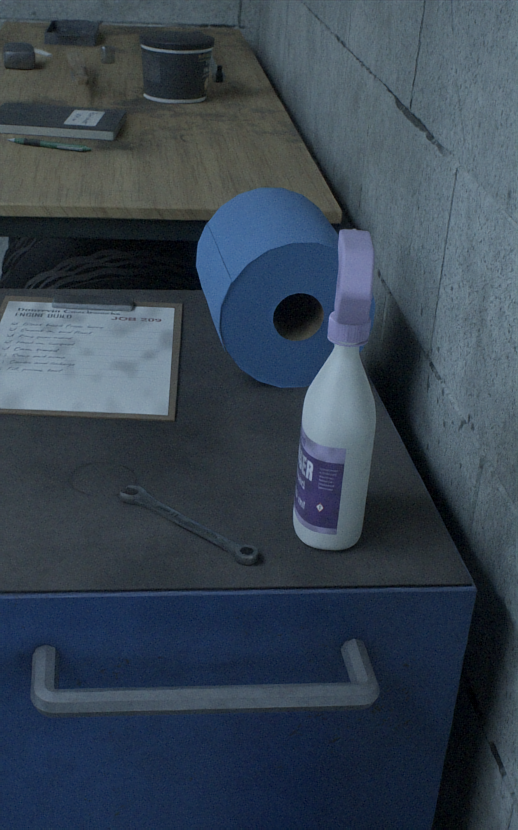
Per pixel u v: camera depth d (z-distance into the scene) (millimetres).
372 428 973
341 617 981
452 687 1028
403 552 1018
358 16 1729
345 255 923
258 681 1006
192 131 1925
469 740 1170
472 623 1165
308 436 978
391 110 1517
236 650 988
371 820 1096
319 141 2048
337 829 1098
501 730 1077
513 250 1056
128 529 1032
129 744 1027
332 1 1936
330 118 1947
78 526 1033
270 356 1282
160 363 1335
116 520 1045
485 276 1134
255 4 2881
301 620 979
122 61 2430
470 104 1187
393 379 1496
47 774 1036
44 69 2323
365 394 968
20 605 948
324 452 967
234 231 1316
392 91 1516
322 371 986
